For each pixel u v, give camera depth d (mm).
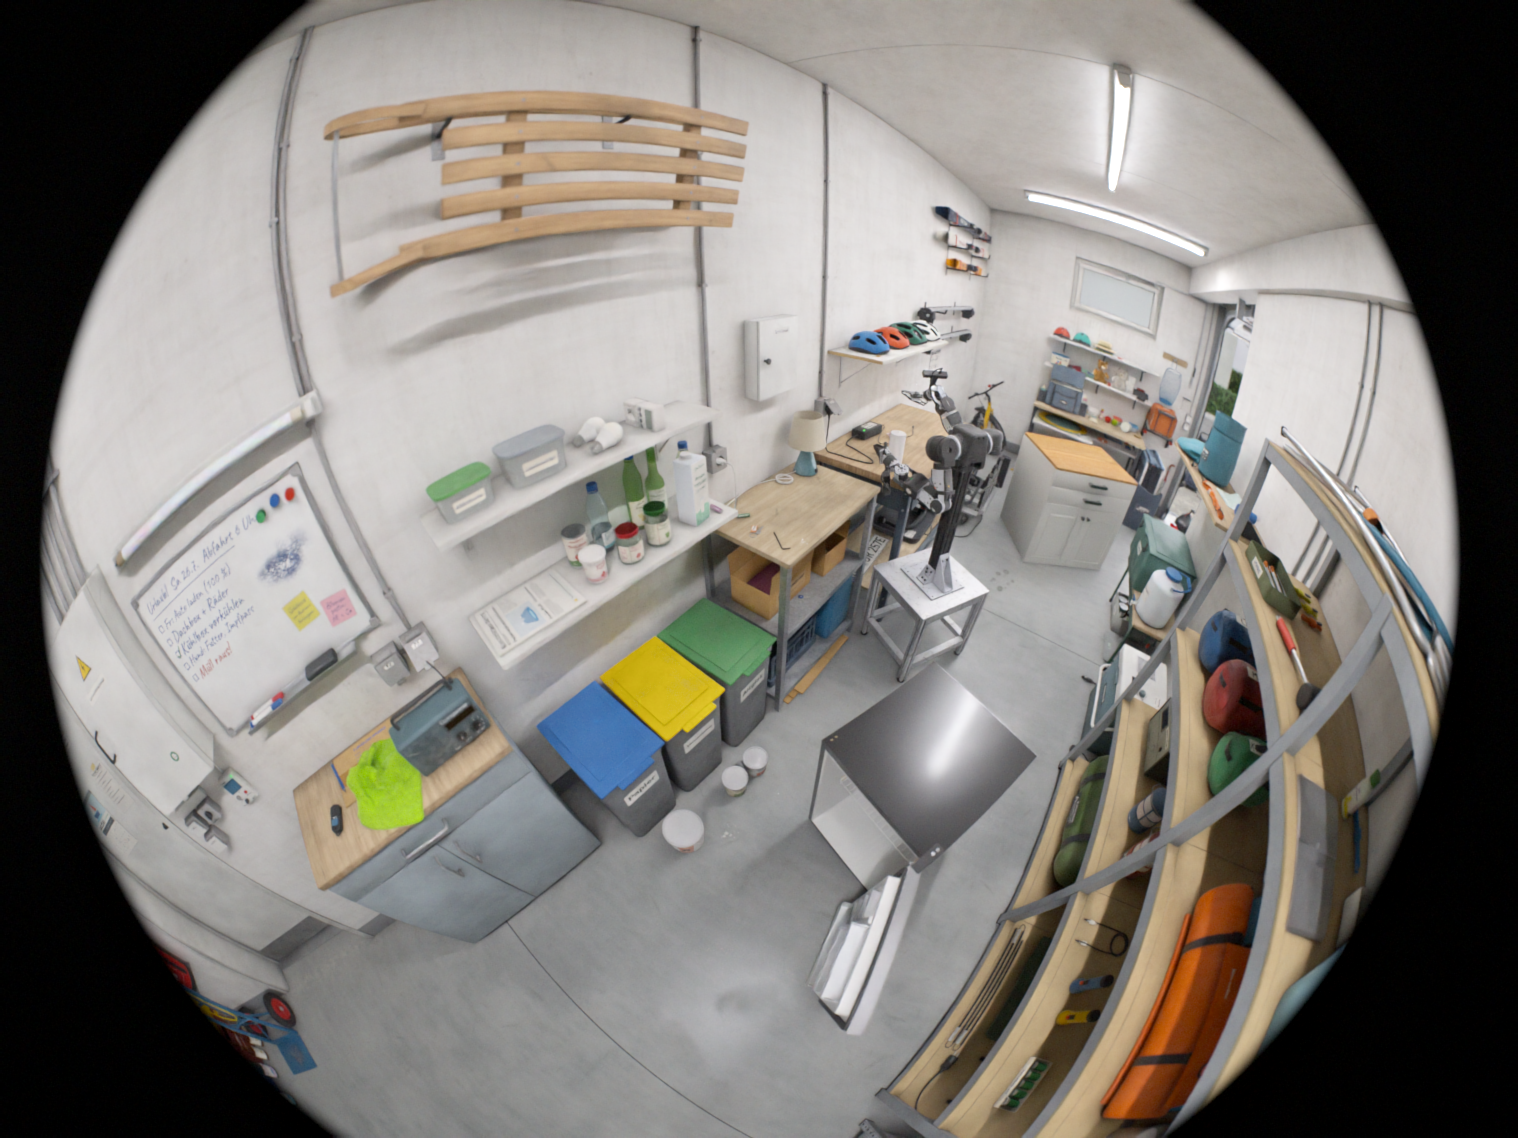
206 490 372
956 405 4143
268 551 537
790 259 1458
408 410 734
